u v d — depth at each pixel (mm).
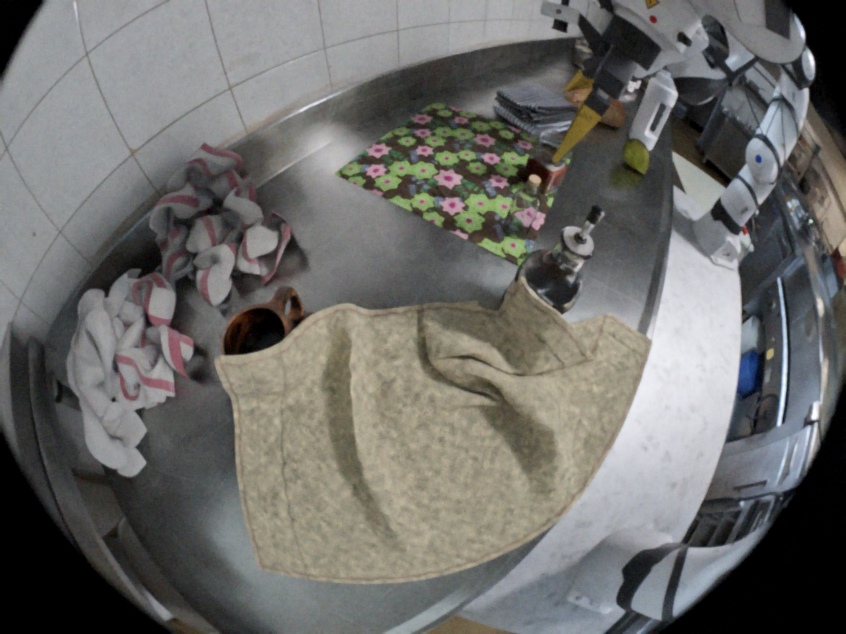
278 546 157
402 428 251
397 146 529
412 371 287
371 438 237
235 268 341
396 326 318
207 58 280
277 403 260
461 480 217
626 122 682
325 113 493
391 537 174
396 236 399
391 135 554
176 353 251
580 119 192
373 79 524
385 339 309
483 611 143
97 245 261
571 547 198
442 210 427
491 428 249
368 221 416
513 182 467
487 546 168
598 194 459
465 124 582
